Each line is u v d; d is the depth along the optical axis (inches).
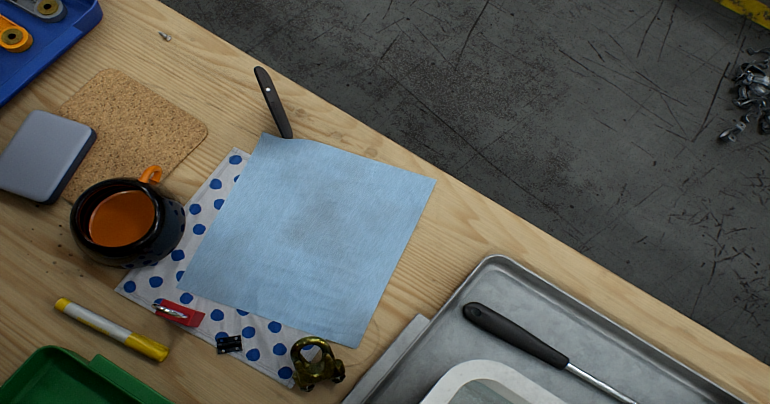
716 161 68.34
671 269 64.95
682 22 73.16
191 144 30.63
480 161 68.10
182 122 30.96
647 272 64.84
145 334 28.20
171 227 27.75
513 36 72.44
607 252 65.40
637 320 28.57
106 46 32.25
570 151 68.52
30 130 29.82
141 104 31.21
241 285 28.76
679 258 65.29
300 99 31.51
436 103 69.99
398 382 27.57
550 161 68.17
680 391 27.57
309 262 29.08
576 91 70.55
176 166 30.41
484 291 28.73
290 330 28.26
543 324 28.33
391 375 27.48
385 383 27.42
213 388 27.58
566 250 29.46
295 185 30.12
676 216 66.56
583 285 29.00
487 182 67.44
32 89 31.53
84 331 28.22
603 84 70.83
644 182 67.59
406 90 70.40
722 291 64.36
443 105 69.93
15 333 28.17
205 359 27.92
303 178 30.23
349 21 72.81
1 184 29.08
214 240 29.34
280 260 29.09
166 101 31.26
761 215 66.67
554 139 68.90
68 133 29.79
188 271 28.92
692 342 28.32
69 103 31.19
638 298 28.85
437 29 72.61
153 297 28.64
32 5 32.53
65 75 31.77
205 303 28.56
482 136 68.92
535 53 71.85
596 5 73.69
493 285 28.81
